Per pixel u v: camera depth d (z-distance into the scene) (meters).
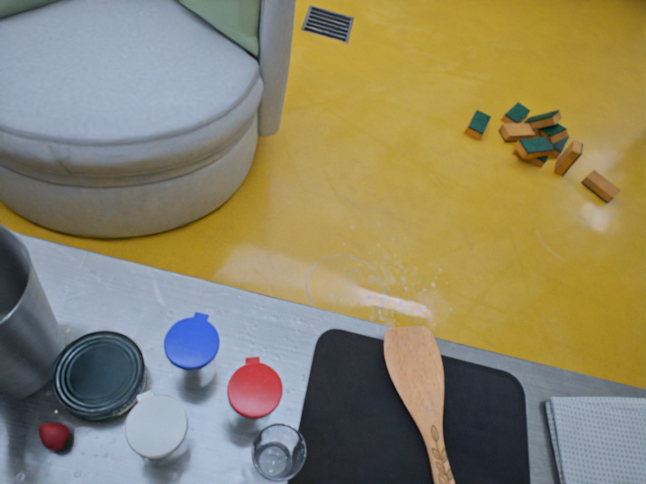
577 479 0.535
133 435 0.411
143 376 0.488
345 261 1.737
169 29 1.499
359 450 0.513
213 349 0.466
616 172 2.338
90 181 1.358
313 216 1.819
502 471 0.531
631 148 2.473
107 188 1.390
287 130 2.041
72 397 0.462
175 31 1.500
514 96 2.515
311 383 0.542
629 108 2.679
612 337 1.790
